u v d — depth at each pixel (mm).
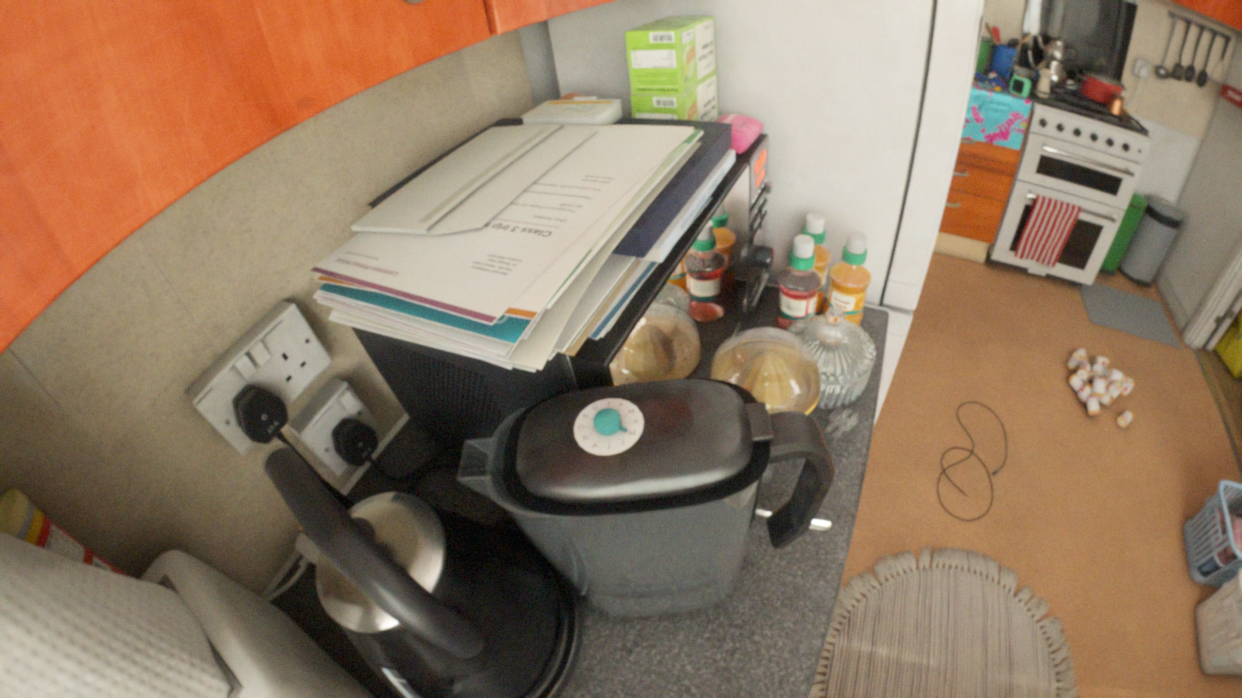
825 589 434
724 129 483
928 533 1325
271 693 222
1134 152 1472
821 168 628
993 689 954
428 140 561
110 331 262
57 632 113
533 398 393
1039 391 1647
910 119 529
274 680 232
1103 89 1573
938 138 530
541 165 406
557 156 417
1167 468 1288
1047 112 1587
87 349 243
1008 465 1443
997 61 1847
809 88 559
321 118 415
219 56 120
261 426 381
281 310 413
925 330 1953
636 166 388
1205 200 1580
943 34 443
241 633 255
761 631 412
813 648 394
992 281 2159
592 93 684
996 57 1841
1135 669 863
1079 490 1320
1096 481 1328
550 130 470
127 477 286
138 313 285
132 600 183
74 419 235
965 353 1835
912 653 1076
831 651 1119
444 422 532
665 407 288
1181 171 1744
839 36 498
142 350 294
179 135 117
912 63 482
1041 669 955
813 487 333
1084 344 1794
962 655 1041
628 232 351
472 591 313
